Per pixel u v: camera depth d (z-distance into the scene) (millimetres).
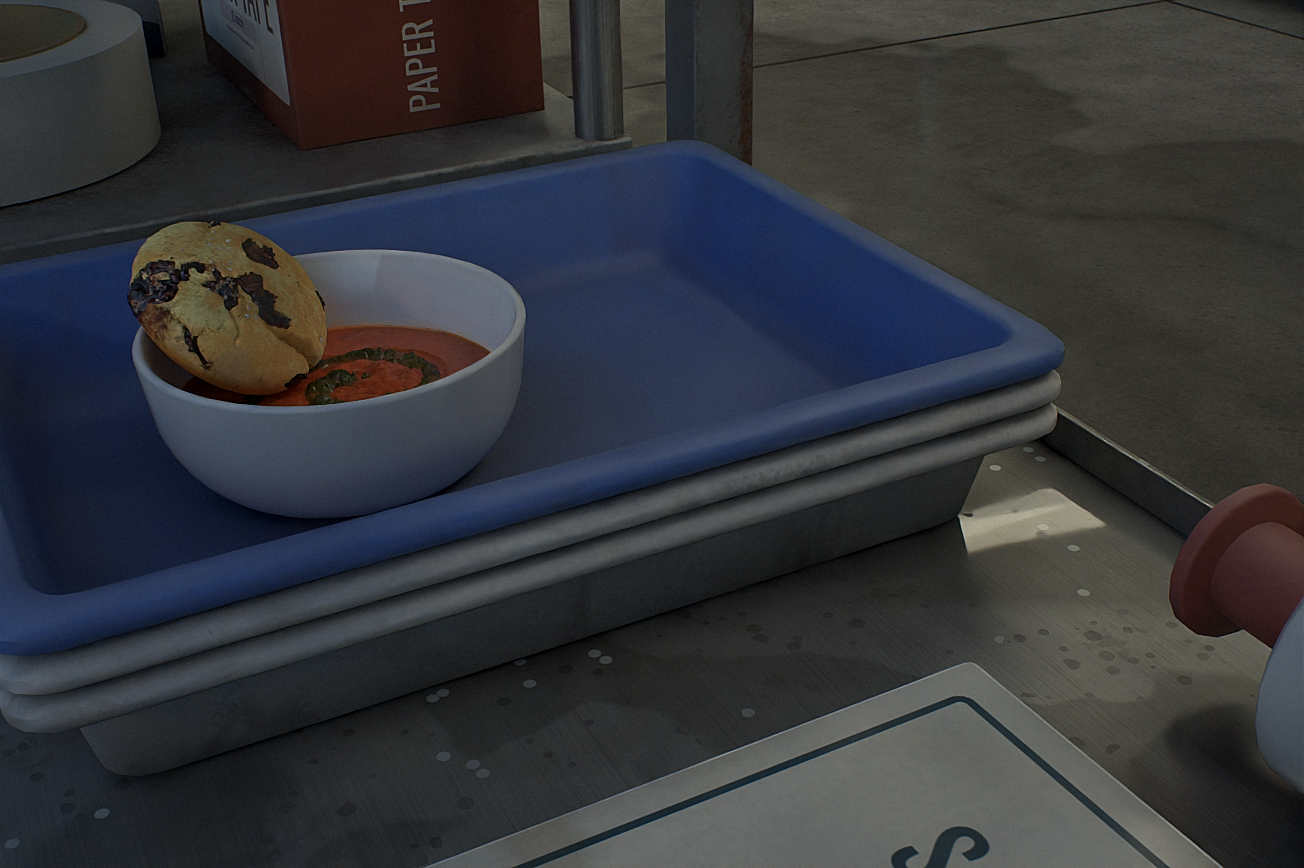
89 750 556
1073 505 686
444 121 1207
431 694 579
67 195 1092
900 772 472
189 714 529
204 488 651
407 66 1175
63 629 472
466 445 614
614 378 732
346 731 562
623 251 853
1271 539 532
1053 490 697
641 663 593
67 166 1089
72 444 688
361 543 509
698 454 557
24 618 472
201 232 655
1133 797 459
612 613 601
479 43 1194
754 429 568
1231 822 509
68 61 1070
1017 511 682
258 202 1072
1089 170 1776
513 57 1211
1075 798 460
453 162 1134
